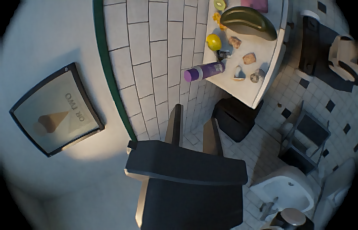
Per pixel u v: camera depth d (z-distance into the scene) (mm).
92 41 224
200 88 705
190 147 871
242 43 340
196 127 1026
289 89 723
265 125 1038
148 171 55
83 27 179
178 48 433
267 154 775
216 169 73
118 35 265
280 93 826
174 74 506
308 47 329
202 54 540
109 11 198
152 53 379
